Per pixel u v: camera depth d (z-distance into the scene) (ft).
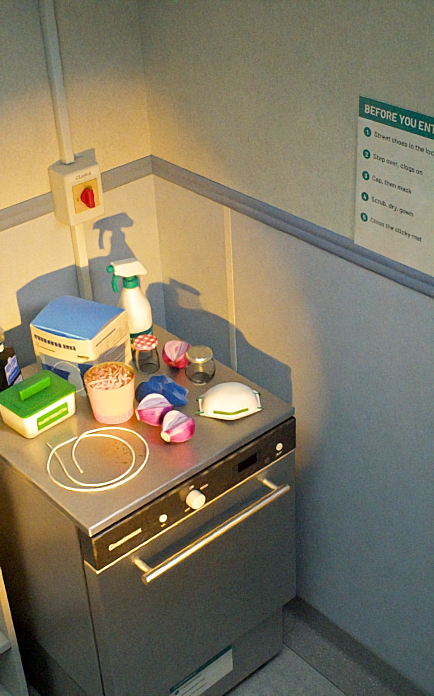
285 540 7.952
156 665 7.446
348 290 7.092
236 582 7.722
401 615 8.194
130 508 6.556
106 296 8.562
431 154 6.016
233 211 7.737
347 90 6.346
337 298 7.217
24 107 7.315
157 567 6.721
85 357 7.322
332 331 7.408
